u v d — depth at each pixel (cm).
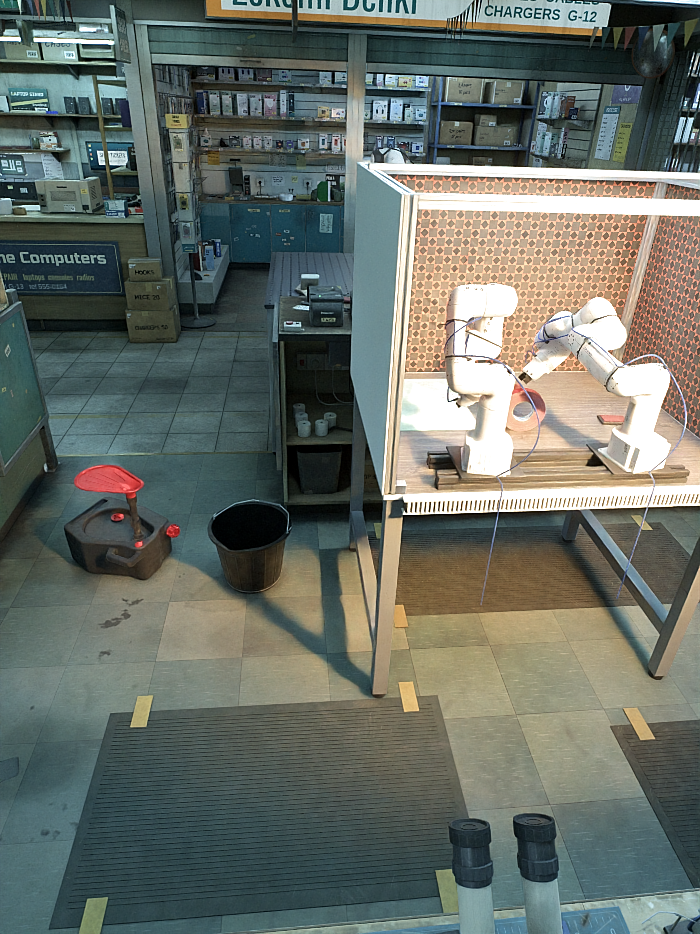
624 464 167.8
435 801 174.2
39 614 233.3
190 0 414.8
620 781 181.5
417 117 701.4
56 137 684.5
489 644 227.4
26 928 144.1
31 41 472.8
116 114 692.9
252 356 482.3
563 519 299.7
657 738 194.1
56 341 498.9
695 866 160.6
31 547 268.1
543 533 288.5
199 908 148.9
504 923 82.2
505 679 213.4
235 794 174.3
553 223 214.3
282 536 237.1
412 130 727.4
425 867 158.7
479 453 160.4
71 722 193.1
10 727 190.7
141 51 428.2
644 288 224.2
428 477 170.2
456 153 746.3
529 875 56.3
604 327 170.4
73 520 258.2
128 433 363.6
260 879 155.0
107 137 703.5
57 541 272.4
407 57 445.8
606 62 459.0
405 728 194.8
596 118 558.3
